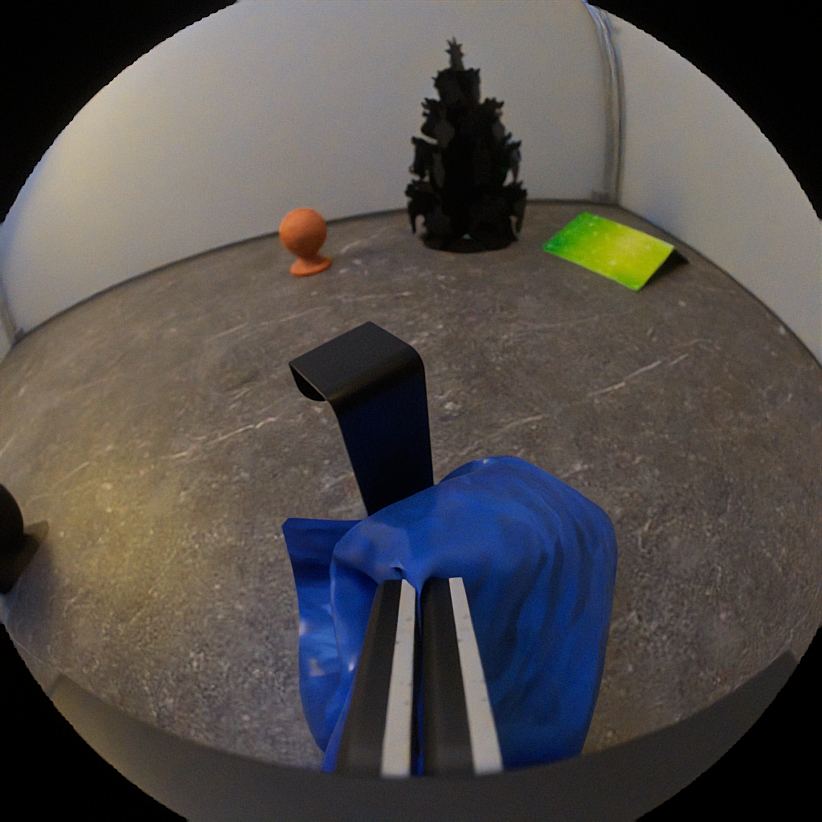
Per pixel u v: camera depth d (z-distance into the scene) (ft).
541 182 2.140
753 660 0.391
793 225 0.831
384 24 1.300
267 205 2.018
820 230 0.587
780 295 1.109
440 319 1.182
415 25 1.324
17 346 1.860
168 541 0.703
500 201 1.381
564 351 1.024
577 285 1.298
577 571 0.379
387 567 0.294
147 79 1.127
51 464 0.896
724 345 1.008
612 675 0.467
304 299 1.376
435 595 0.253
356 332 0.468
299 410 0.948
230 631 0.571
